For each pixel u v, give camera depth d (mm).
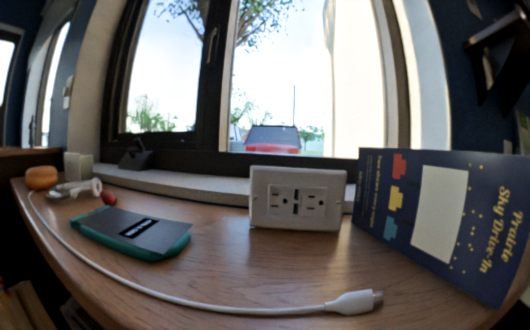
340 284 113
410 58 340
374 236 183
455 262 78
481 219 63
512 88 138
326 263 143
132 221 164
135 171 417
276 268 137
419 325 57
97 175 343
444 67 224
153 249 124
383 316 74
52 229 100
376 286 104
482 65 173
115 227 141
